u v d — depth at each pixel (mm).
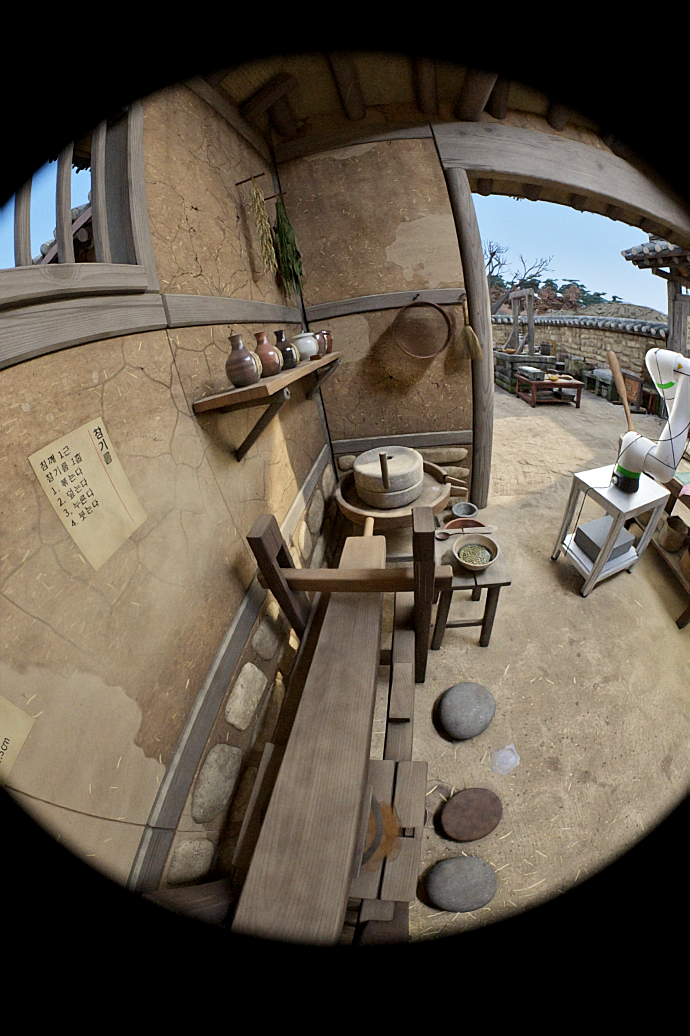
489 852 349
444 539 1064
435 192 896
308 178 916
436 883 272
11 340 169
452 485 1433
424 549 591
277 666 914
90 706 262
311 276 1272
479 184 1083
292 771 385
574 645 920
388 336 1417
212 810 376
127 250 345
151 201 333
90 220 864
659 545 1000
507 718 769
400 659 703
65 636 265
